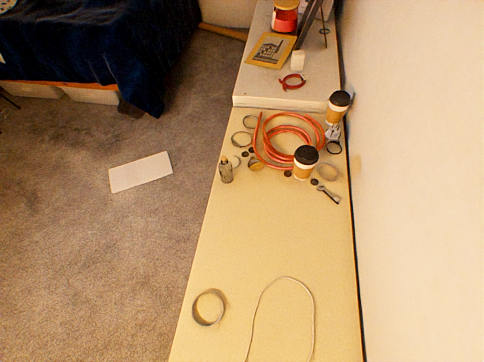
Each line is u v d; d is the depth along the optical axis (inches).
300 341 20.51
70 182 64.30
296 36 40.67
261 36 41.22
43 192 62.86
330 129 31.58
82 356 44.43
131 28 61.73
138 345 45.09
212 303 22.17
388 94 21.33
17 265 53.26
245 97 34.50
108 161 67.70
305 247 24.68
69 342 45.61
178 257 53.43
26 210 60.24
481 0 12.24
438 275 12.97
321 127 32.68
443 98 14.14
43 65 64.53
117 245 55.11
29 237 56.55
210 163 66.56
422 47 16.92
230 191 28.26
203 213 58.83
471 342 10.66
